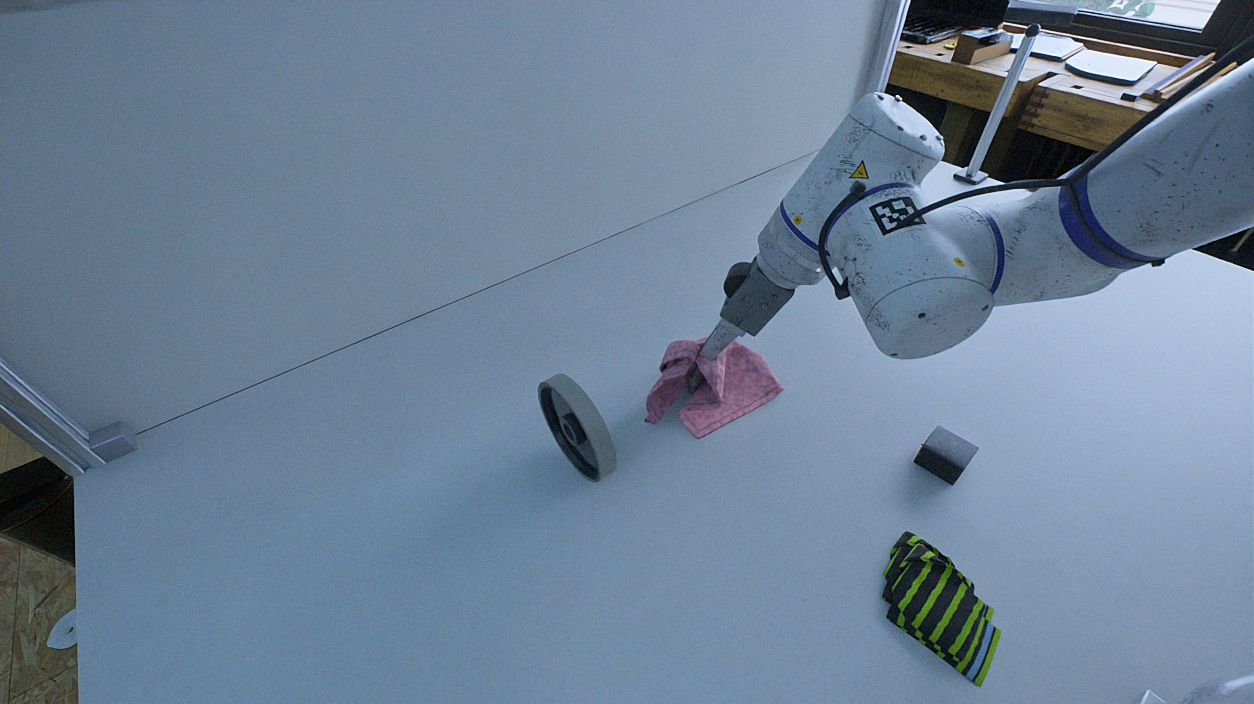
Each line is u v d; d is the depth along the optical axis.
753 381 0.876
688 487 0.751
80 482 0.776
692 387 0.861
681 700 0.567
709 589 0.649
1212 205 0.355
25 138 0.601
